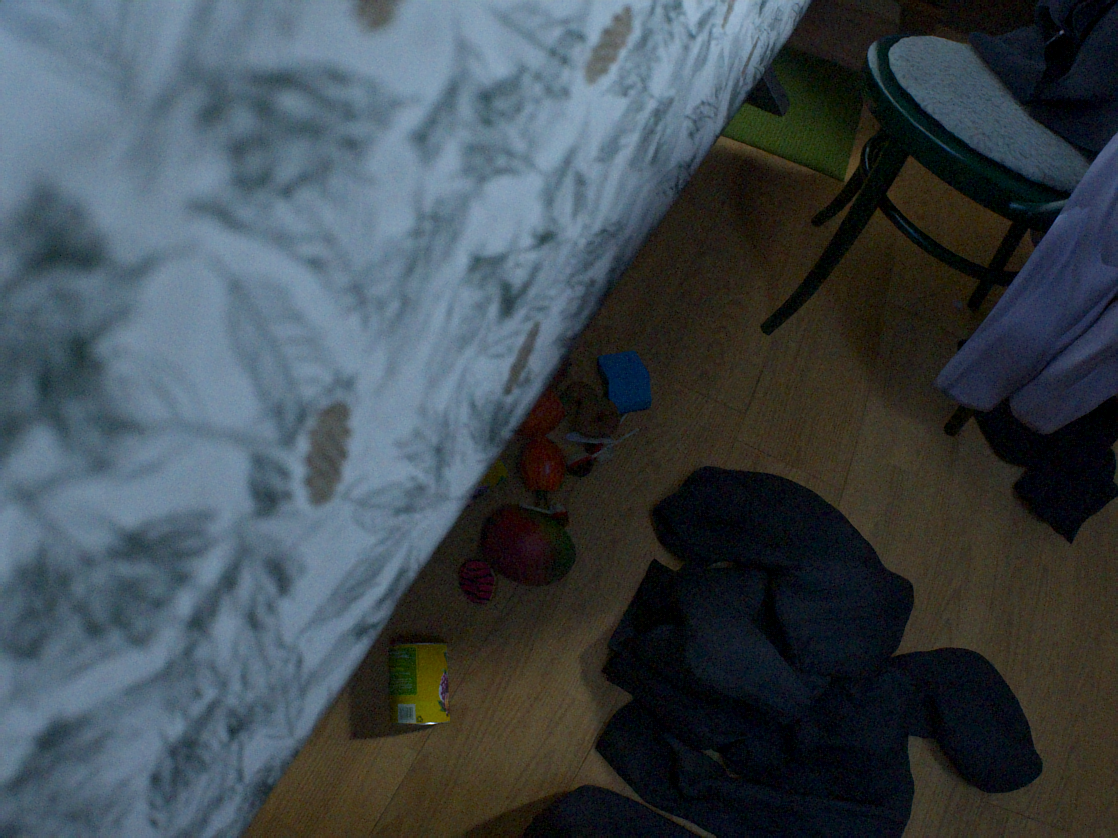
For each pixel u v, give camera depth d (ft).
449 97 0.473
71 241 0.243
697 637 1.969
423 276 0.595
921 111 1.700
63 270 0.247
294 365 0.478
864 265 3.289
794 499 2.573
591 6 0.592
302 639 0.734
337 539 0.701
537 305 0.945
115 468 0.340
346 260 0.473
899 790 1.764
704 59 1.080
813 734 1.800
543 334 1.042
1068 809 1.764
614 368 2.838
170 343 0.343
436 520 1.003
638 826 1.900
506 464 2.714
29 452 0.271
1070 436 2.439
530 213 0.744
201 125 0.280
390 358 0.619
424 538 0.997
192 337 0.358
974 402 2.177
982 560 2.387
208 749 0.611
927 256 3.341
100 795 0.435
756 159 3.777
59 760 0.367
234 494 0.478
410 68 0.410
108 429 0.322
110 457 0.332
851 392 2.856
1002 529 2.454
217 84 0.271
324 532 0.663
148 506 0.384
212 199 0.318
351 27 0.333
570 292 1.064
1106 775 1.804
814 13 5.164
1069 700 2.009
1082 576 2.294
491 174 0.611
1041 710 2.008
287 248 0.402
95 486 0.328
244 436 0.458
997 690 2.065
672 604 2.282
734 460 2.694
